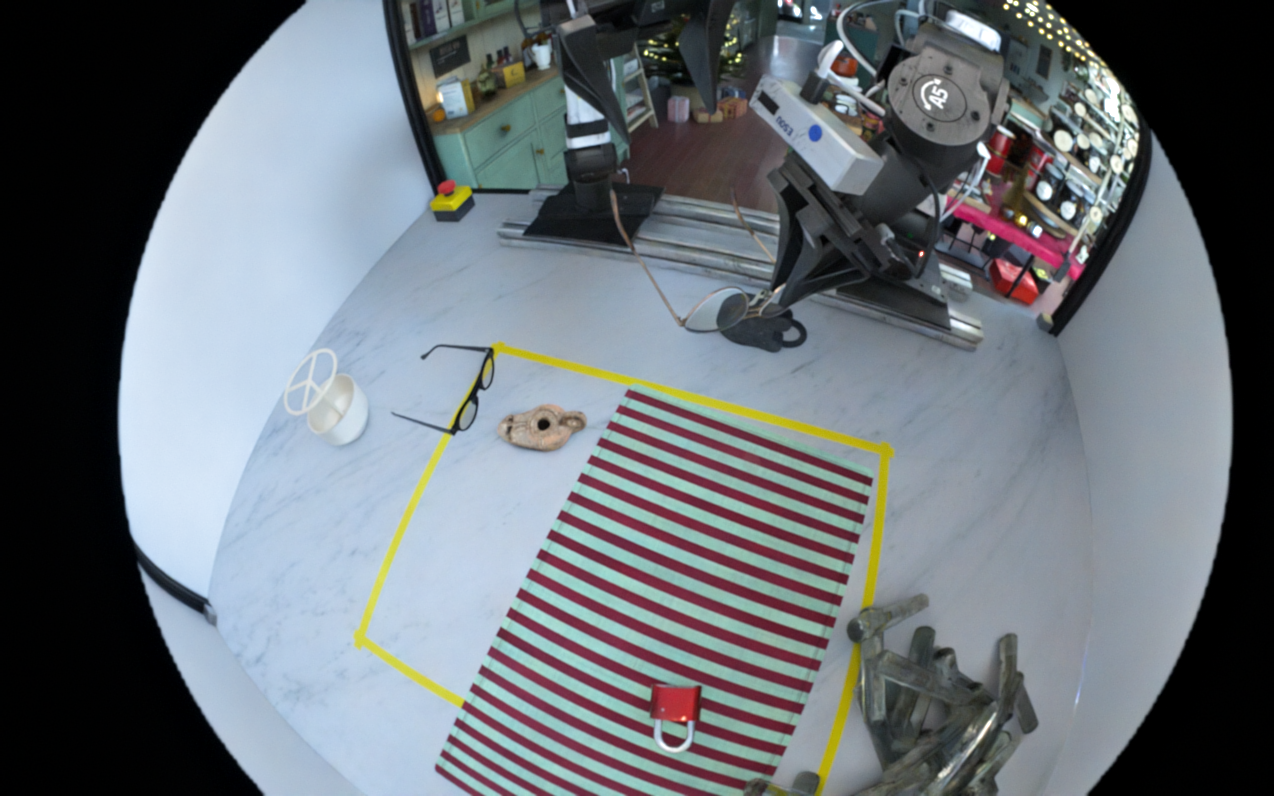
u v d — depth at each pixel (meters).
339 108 0.451
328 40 0.303
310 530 0.451
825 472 0.503
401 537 0.458
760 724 0.361
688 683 0.386
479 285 0.675
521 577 0.443
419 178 0.760
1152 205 0.255
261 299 0.467
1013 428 0.537
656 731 0.348
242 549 0.417
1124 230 0.368
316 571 0.422
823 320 0.631
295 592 0.402
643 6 0.184
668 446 0.521
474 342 0.610
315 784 0.202
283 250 0.483
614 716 0.367
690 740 0.342
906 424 0.541
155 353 0.225
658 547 0.460
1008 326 0.647
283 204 0.440
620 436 0.527
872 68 0.219
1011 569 0.430
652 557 0.454
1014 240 1.087
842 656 0.398
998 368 0.595
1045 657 0.358
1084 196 0.866
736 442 0.524
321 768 0.251
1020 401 0.562
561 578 0.440
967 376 0.584
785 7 7.040
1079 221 0.952
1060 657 0.352
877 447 0.524
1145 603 0.247
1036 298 1.985
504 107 1.304
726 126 2.849
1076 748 0.229
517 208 0.795
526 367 0.585
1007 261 2.148
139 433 0.190
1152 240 0.289
